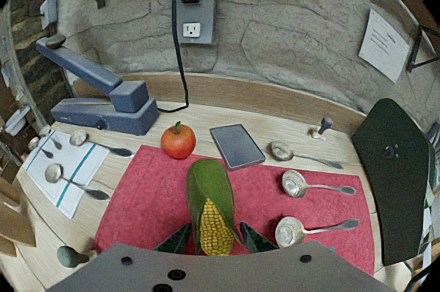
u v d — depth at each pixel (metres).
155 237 0.158
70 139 0.242
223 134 0.292
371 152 0.231
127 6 0.202
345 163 0.267
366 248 0.113
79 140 0.263
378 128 0.211
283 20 0.209
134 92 0.227
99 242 0.132
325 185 0.223
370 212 0.168
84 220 0.152
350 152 0.294
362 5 0.093
